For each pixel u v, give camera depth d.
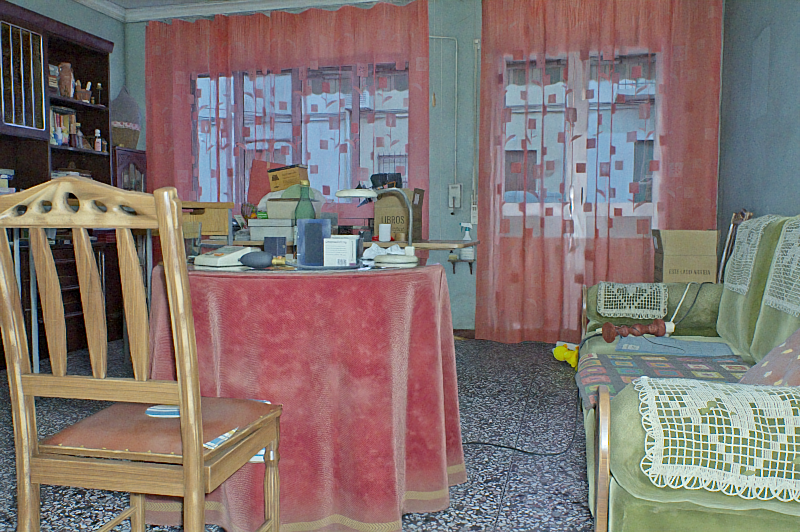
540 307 4.706
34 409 1.286
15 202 1.160
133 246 1.154
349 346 1.762
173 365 1.806
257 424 1.449
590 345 2.446
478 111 4.870
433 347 1.951
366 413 1.763
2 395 3.339
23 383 1.254
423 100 4.770
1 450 2.544
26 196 1.152
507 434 2.758
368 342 1.763
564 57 4.725
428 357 1.945
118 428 1.328
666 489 0.969
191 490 1.208
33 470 1.278
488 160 4.742
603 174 4.460
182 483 1.218
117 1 5.254
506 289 4.673
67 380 1.233
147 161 5.426
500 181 4.702
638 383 1.071
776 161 3.226
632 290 2.712
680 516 0.990
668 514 0.995
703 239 3.544
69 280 4.370
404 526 1.924
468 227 4.876
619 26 4.456
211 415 1.419
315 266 1.792
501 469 2.369
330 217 4.743
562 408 3.145
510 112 4.603
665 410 0.995
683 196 4.452
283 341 1.700
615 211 4.545
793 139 2.982
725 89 4.358
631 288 2.730
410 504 1.978
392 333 1.802
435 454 1.963
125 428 1.328
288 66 5.039
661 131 4.366
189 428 1.195
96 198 1.127
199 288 1.774
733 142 4.107
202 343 1.808
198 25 5.206
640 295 2.690
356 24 4.890
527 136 4.665
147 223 1.122
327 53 4.980
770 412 0.958
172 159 5.425
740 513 0.977
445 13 4.882
